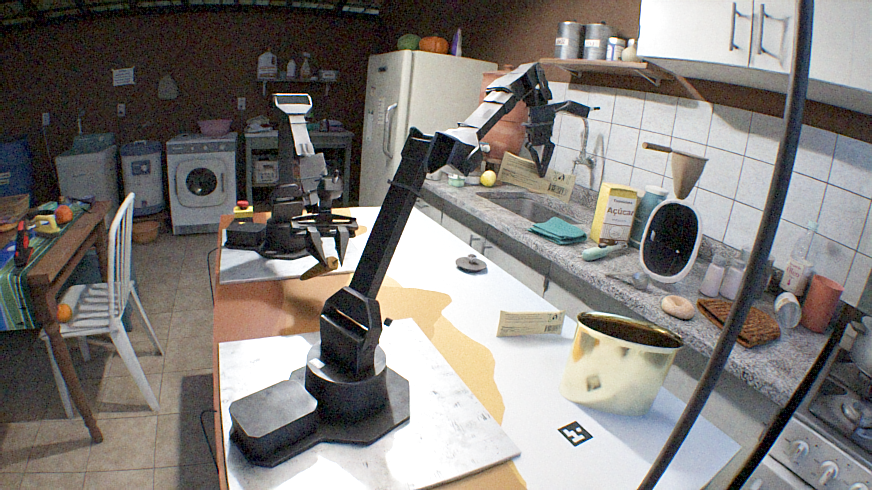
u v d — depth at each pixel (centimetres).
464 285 109.0
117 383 149.5
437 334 85.5
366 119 245.8
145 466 114.5
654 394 62.0
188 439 132.5
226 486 43.9
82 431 118.2
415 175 56.9
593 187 169.5
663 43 99.2
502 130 183.7
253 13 324.7
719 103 111.2
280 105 97.7
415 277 110.7
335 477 47.8
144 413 138.2
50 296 94.9
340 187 82.2
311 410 52.2
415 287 105.1
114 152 296.4
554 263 119.4
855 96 57.0
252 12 328.7
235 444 49.8
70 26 244.4
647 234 101.1
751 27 73.2
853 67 51.6
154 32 288.8
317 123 365.2
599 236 124.1
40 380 133.9
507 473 52.2
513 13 202.7
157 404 142.9
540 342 85.7
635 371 60.5
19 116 247.5
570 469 52.9
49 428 112.4
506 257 141.0
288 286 98.1
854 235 73.5
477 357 78.9
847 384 57.3
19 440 100.3
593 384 64.4
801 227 89.7
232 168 319.5
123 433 125.1
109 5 265.5
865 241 70.4
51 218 107.3
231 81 341.8
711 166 117.5
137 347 176.7
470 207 152.6
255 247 113.7
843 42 52.1
